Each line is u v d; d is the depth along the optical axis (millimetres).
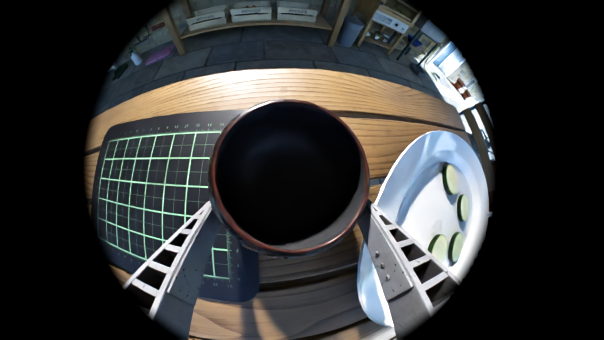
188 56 1047
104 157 94
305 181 110
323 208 101
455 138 132
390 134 145
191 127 118
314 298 95
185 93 129
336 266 104
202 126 119
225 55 1075
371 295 75
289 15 969
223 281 89
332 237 57
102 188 86
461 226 124
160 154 108
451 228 121
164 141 111
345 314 91
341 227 63
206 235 62
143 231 88
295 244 78
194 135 116
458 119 199
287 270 100
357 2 973
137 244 83
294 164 112
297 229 94
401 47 1571
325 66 1155
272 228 93
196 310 77
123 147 102
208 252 60
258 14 918
